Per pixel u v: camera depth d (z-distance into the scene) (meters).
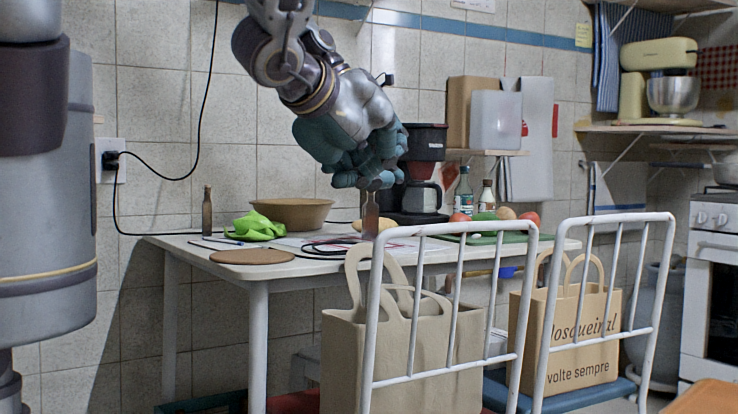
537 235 1.330
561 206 2.867
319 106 0.961
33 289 0.951
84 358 1.864
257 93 2.071
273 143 2.114
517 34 2.637
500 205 2.672
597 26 2.832
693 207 2.416
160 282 1.960
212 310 2.055
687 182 3.103
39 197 0.950
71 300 1.012
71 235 1.005
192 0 1.935
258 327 1.416
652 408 2.756
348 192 2.281
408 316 1.488
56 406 1.836
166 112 1.924
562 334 1.558
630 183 3.024
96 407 1.894
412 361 1.221
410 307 1.494
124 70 1.851
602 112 2.955
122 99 1.855
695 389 0.824
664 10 2.966
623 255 3.130
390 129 1.045
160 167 1.929
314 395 1.528
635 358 2.881
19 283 0.937
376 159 1.095
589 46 2.864
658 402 2.824
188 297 2.010
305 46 1.645
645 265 2.932
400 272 1.521
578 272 2.967
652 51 2.764
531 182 2.604
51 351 1.816
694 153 3.071
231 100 2.026
